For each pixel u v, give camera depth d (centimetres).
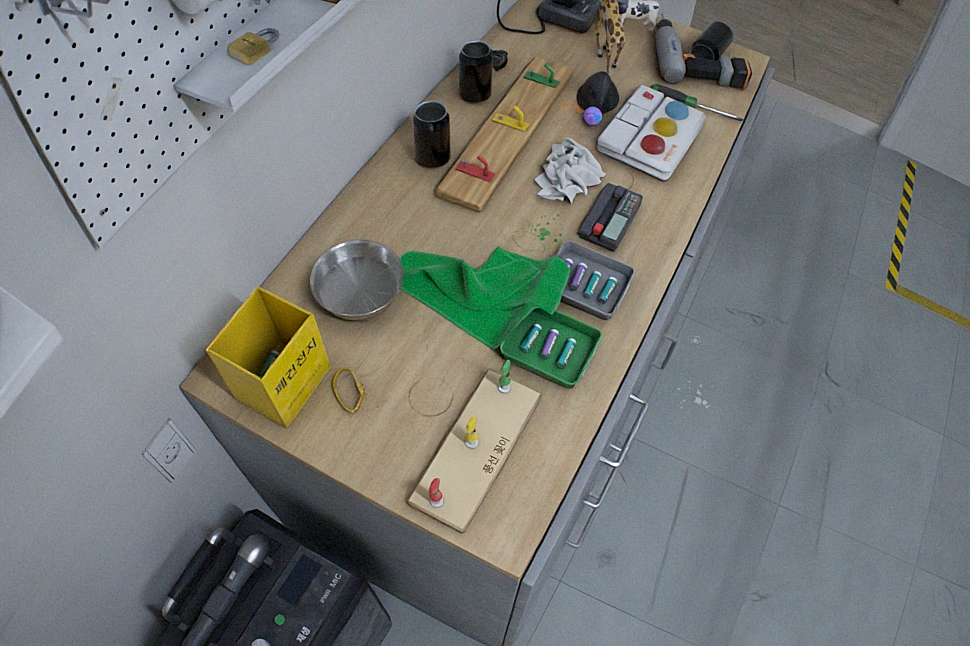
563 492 101.2
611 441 138.7
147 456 106.4
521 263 121.9
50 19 57.7
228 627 115.5
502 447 102.9
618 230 123.5
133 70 71.3
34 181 67.5
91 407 90.9
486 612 128.3
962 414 203.1
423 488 99.3
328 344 113.0
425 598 150.3
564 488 101.5
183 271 98.8
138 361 97.1
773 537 182.9
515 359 109.7
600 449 107.6
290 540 124.6
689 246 128.8
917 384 208.6
